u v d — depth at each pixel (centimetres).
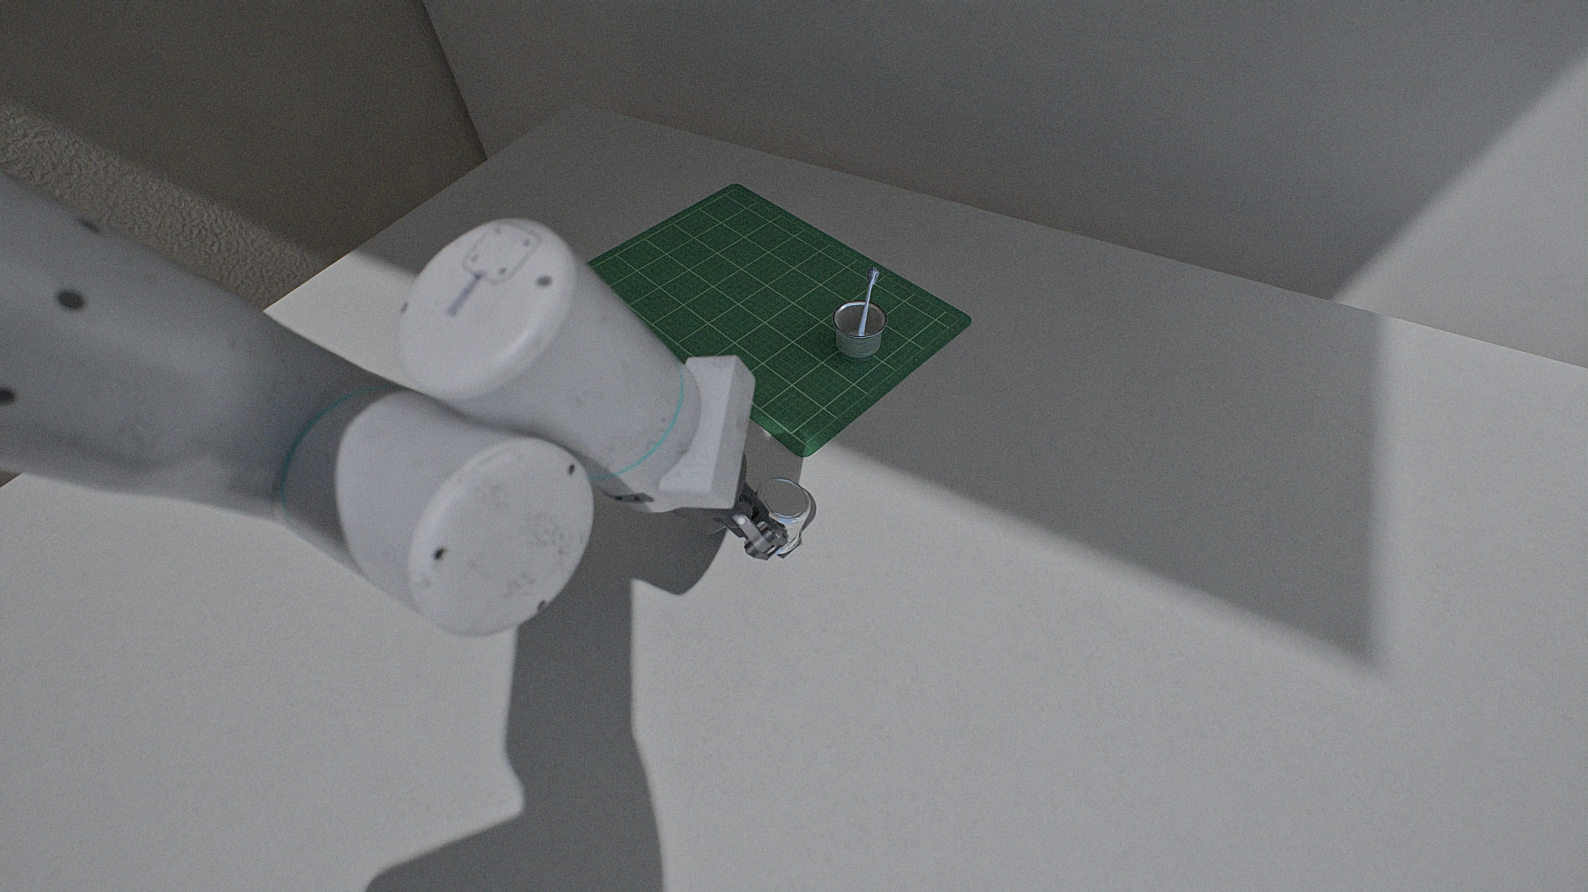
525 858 49.9
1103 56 90.2
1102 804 51.1
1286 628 59.0
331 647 60.3
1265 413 73.9
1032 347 81.1
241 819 52.0
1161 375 77.7
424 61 147.7
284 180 131.9
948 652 58.5
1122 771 52.4
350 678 58.5
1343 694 55.5
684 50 120.6
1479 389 75.2
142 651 60.5
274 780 53.6
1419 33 74.2
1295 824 49.9
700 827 50.8
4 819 52.4
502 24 136.8
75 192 106.5
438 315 31.6
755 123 124.3
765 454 72.3
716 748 54.2
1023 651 58.4
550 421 33.5
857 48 105.4
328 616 62.1
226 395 29.1
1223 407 74.6
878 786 52.2
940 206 99.5
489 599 31.9
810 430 73.7
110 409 26.0
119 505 70.4
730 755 53.9
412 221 100.7
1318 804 50.7
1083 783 52.0
